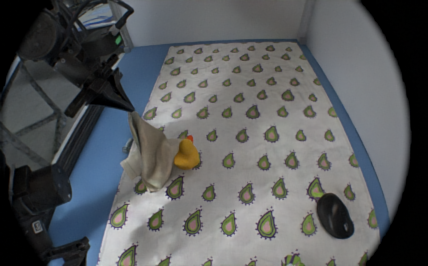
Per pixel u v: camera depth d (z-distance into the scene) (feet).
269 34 2.720
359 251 0.998
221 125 1.769
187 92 2.125
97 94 0.902
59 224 1.300
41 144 5.082
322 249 1.056
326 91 1.939
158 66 2.546
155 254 1.143
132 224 1.275
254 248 1.116
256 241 1.141
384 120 1.224
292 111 1.796
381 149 1.259
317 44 2.254
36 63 9.098
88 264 1.116
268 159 1.499
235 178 1.425
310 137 1.589
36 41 0.583
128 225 1.272
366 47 1.353
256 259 1.075
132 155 1.637
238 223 1.222
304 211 1.220
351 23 1.503
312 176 1.368
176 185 1.434
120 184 1.481
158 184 1.385
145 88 2.256
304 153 1.498
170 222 1.266
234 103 1.940
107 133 1.850
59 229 1.274
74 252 0.737
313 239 1.102
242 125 1.745
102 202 1.397
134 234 1.231
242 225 1.212
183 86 2.202
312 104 1.832
